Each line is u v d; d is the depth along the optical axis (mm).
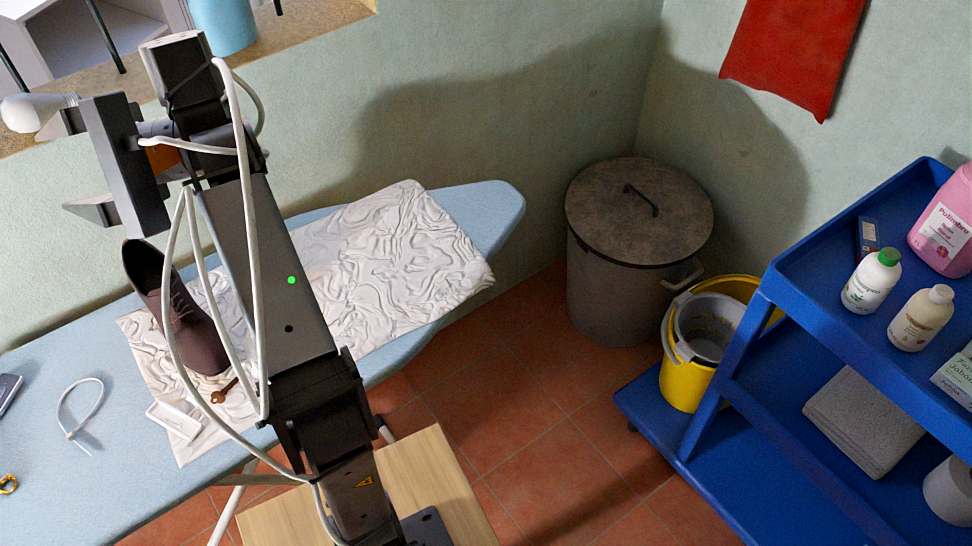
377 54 1361
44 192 1137
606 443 1966
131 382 1082
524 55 1614
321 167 1462
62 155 1116
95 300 1334
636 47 1855
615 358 2133
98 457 1009
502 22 1506
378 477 759
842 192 1634
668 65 1895
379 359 1108
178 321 1060
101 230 1245
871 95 1463
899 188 1375
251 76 1228
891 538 1257
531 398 2050
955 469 1273
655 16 1818
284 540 956
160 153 653
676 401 1826
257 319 494
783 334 1565
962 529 1305
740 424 1826
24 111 1059
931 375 1124
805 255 1272
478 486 1890
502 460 1935
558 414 2019
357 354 1113
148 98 1150
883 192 1330
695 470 1750
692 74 1840
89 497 973
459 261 1227
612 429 1992
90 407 1056
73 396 1067
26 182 1109
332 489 716
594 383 2081
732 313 1735
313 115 1363
